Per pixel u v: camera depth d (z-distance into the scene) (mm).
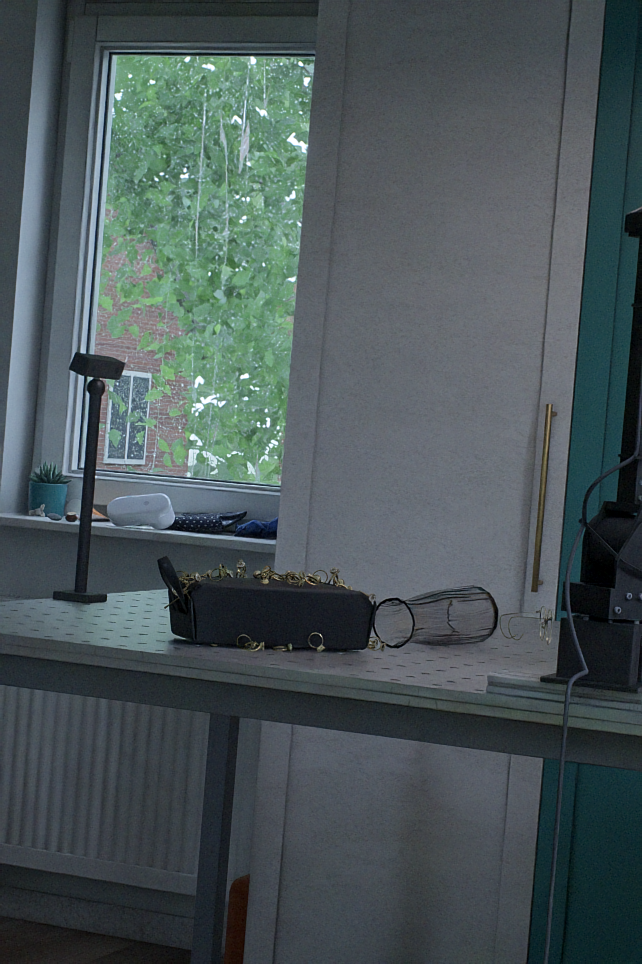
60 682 2665
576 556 3866
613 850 3844
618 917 3839
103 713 4843
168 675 2609
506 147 3932
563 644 2429
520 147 3922
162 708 4793
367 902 4018
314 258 4062
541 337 3903
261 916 4089
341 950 4036
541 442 3893
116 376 3279
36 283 5133
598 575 2488
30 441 5167
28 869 5020
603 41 3858
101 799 4847
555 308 3886
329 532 4054
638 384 2451
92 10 5128
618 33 3847
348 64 4049
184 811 4768
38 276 5138
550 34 3903
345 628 2787
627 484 2456
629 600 2417
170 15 5051
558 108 3896
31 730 4910
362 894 4022
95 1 5125
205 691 2590
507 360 3927
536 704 2422
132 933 4904
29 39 5042
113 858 4829
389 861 4002
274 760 4082
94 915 4941
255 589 2740
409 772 3989
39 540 5018
